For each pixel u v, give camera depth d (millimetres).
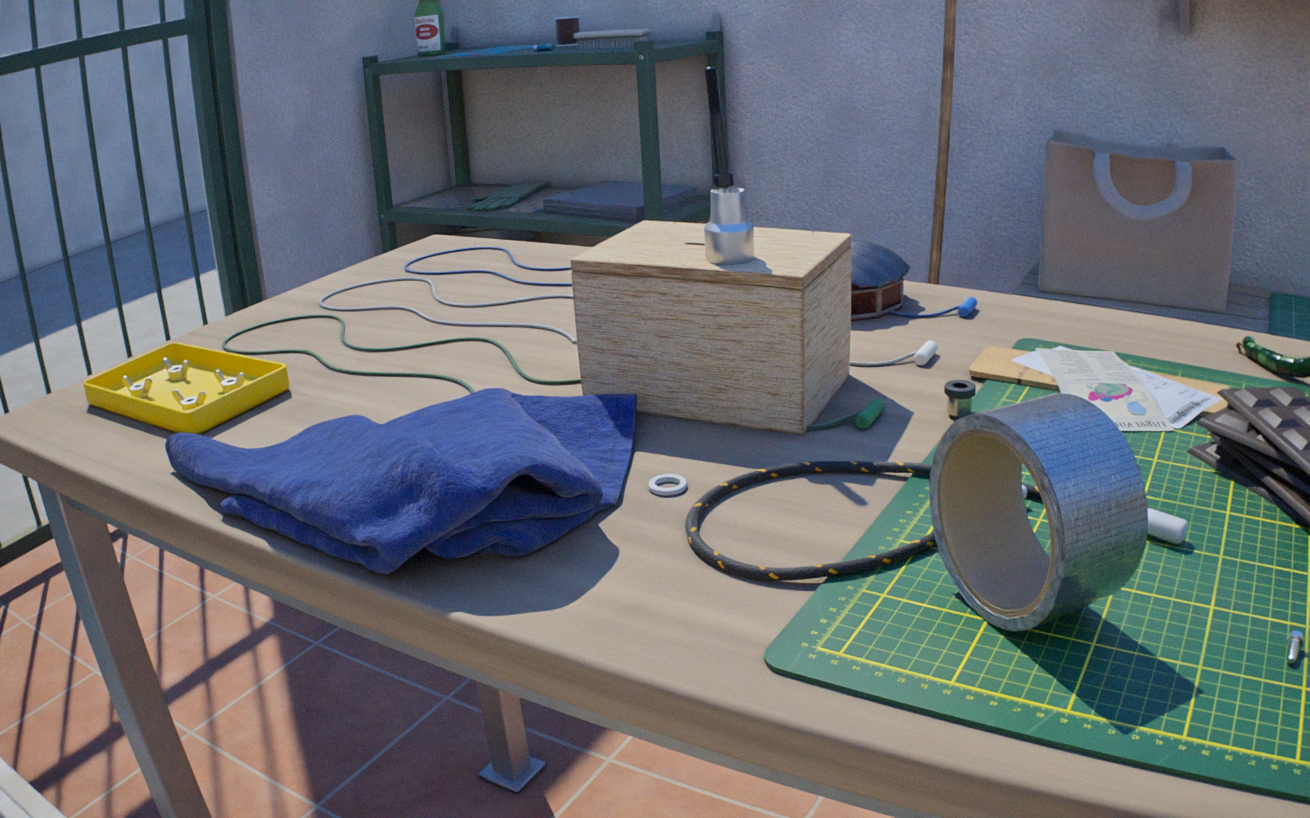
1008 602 442
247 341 883
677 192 2395
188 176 5553
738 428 660
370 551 516
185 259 4563
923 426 648
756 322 629
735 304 631
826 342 667
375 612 514
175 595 1902
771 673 432
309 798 1391
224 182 2275
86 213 4999
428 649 503
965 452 458
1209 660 403
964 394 642
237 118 2254
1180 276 1751
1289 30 1694
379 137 2536
